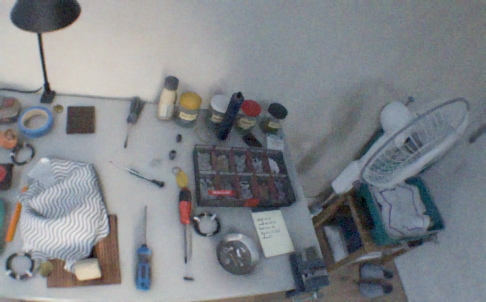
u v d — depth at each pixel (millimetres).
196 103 838
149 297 561
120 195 685
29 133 665
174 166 794
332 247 1626
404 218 1309
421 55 951
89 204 602
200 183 729
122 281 562
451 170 1430
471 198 1293
